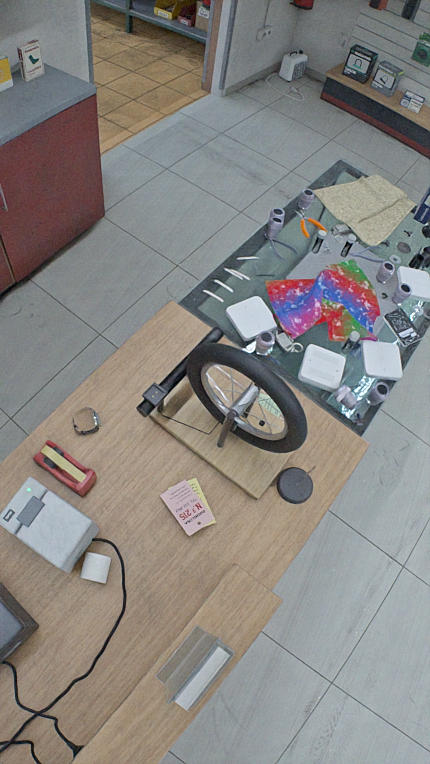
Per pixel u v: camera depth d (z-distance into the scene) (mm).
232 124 3215
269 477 1096
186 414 1146
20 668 873
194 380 1041
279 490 1099
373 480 2120
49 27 1825
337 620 1829
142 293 2444
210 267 2567
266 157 3072
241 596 856
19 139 1697
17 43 1759
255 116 3300
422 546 2001
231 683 1684
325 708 1665
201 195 2823
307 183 2990
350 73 3272
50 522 901
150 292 2451
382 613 1855
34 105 1726
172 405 1152
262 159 3054
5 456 1990
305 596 1864
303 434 916
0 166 1711
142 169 2885
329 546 1968
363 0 2965
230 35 2897
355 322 1337
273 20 3149
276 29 3268
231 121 3232
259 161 3040
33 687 859
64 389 2162
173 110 3231
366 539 1996
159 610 962
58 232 2302
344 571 1924
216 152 3038
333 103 3502
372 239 1511
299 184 2975
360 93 3290
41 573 967
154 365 1220
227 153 3045
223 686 1676
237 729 1605
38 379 2169
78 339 2285
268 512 1082
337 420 1206
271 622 1805
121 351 1228
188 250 2606
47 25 1809
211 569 1013
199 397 1084
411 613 1862
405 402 2321
